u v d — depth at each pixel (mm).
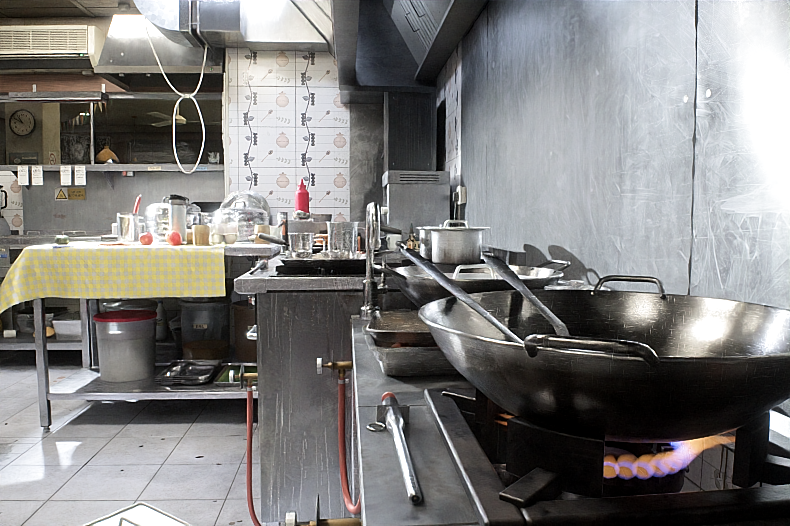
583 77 1518
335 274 1808
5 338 4096
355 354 1176
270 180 4004
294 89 3970
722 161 948
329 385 1719
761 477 585
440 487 591
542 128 1845
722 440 824
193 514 2074
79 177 4232
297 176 4017
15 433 2813
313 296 1695
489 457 1777
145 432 2874
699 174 1013
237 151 3971
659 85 1143
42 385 2812
